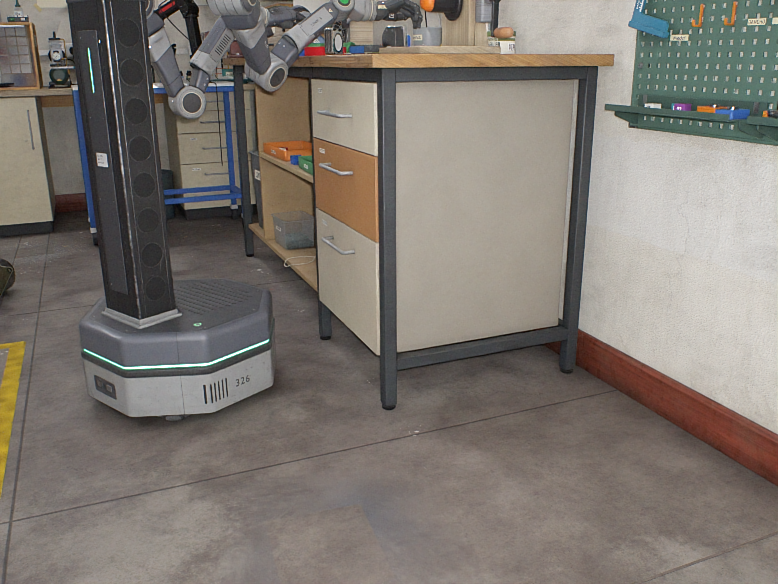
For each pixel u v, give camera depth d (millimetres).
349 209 1949
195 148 4057
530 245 1981
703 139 1636
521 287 2010
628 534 1401
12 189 3752
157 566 1321
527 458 1673
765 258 1523
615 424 1824
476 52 1736
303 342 2370
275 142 2919
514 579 1283
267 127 2914
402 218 1806
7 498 1527
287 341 2379
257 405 1940
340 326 2509
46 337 2426
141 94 1687
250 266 3245
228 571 1308
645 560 1327
